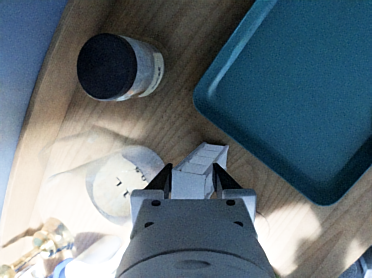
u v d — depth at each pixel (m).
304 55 0.322
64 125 0.454
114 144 0.430
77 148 0.455
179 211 0.177
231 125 0.360
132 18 0.379
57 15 0.317
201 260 0.093
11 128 0.362
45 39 0.325
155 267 0.093
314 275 0.378
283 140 0.352
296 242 0.376
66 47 0.354
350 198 0.341
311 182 0.350
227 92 0.361
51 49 0.337
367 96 0.308
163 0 0.361
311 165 0.347
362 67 0.303
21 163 0.409
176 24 0.363
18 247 0.550
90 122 0.436
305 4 0.308
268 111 0.350
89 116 0.434
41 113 0.389
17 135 0.383
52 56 0.340
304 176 0.351
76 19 0.336
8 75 0.304
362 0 0.286
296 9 0.313
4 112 0.332
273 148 0.357
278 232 0.381
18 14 0.264
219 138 0.379
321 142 0.337
